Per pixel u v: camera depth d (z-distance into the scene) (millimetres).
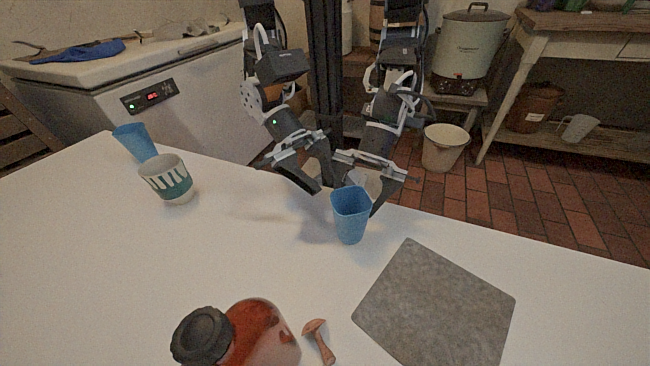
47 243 455
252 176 580
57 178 608
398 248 410
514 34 1473
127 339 327
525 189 1467
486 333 311
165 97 1061
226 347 149
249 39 465
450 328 317
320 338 303
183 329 143
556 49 1130
